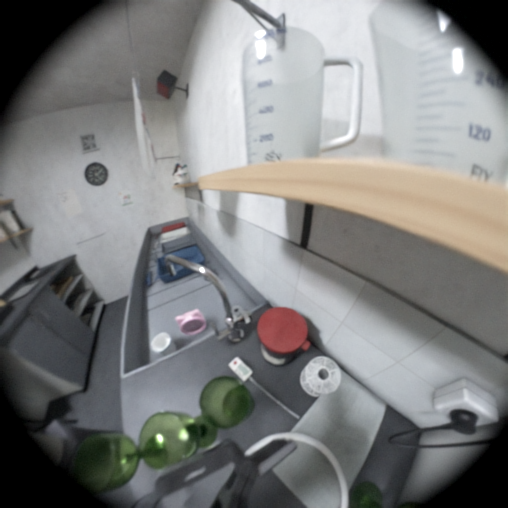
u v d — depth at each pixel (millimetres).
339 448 132
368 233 192
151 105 900
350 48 81
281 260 385
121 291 1485
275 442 59
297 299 381
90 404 401
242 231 525
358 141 151
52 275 568
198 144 697
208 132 535
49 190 553
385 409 175
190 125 737
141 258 890
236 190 103
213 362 326
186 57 469
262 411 222
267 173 70
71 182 702
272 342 256
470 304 79
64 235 796
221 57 264
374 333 206
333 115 158
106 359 768
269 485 88
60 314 548
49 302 473
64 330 530
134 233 1403
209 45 272
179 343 461
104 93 487
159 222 1578
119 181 1068
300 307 381
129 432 124
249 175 83
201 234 1290
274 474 106
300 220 304
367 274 211
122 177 1073
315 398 239
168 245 1194
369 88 100
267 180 72
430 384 110
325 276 276
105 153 842
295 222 318
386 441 115
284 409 224
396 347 169
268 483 91
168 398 220
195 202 1119
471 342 68
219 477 96
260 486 86
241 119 329
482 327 63
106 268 1264
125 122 829
